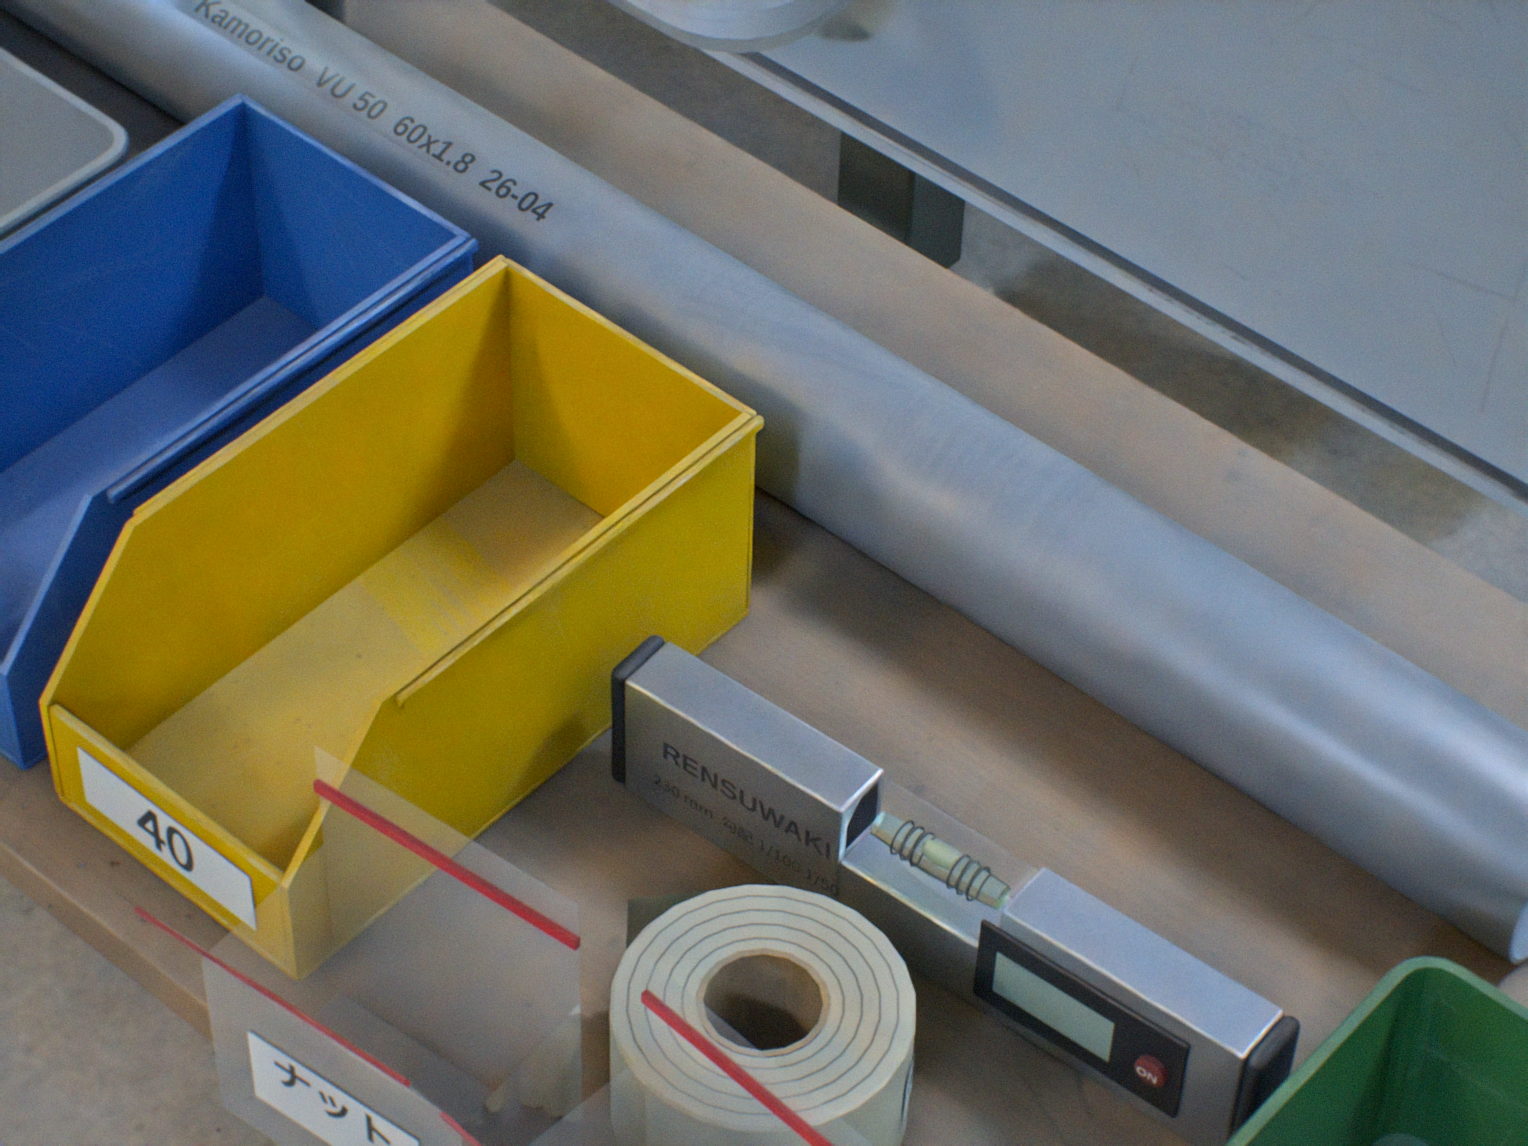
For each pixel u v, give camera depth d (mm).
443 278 1133
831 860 1043
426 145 1214
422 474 1147
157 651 1082
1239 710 1061
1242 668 1061
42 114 1189
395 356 1101
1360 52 460
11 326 1143
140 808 1044
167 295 1197
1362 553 1172
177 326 1210
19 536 1156
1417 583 1163
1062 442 1204
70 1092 1234
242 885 1025
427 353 1114
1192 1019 977
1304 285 490
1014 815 1091
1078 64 497
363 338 1115
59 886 1062
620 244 1179
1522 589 1418
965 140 522
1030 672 1132
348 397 1093
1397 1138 1007
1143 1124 1013
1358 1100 979
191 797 1082
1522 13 438
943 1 508
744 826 1062
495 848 1077
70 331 1167
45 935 1280
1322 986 1048
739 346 1150
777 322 1153
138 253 1174
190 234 1190
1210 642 1067
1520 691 1131
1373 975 1052
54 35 1309
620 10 1661
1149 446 1204
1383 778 1038
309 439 1088
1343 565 1168
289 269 1217
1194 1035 977
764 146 1596
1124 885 1073
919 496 1114
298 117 1237
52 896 1067
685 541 1086
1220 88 480
